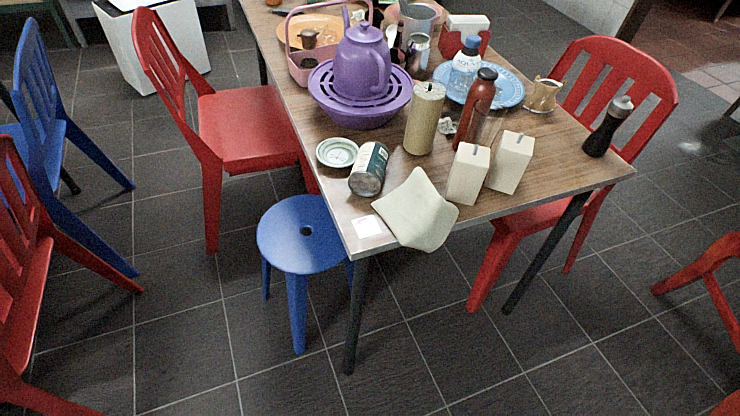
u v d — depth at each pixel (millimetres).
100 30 2739
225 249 1586
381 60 802
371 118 884
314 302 1452
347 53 843
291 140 1390
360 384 1270
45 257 1023
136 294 1437
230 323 1382
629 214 1831
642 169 2049
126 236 1604
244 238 1627
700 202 1908
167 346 1318
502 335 1405
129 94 2256
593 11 3087
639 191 1938
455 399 1254
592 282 1573
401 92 929
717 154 2166
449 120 954
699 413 1267
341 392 1251
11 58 2443
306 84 1049
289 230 1110
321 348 1341
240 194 1788
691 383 1327
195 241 1605
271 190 1815
